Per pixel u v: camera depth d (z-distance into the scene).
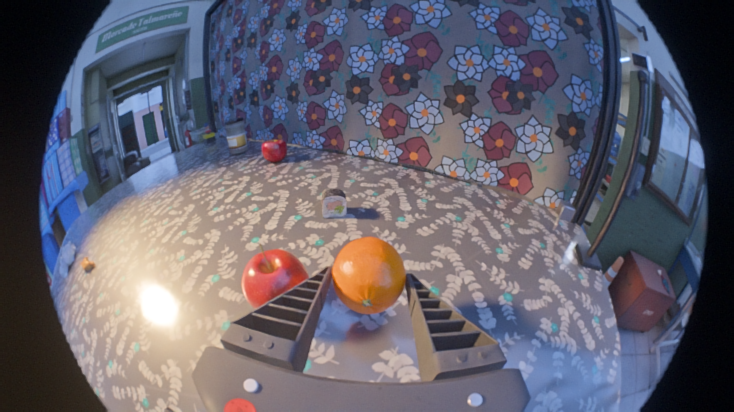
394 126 0.547
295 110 0.697
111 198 0.397
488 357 0.072
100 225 0.244
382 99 0.527
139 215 0.322
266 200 0.403
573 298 0.190
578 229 0.333
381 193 0.440
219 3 0.534
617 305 0.657
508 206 0.412
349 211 0.378
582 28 0.156
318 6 0.439
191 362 0.117
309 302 0.111
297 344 0.078
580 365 0.104
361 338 0.182
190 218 0.333
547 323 0.171
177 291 0.187
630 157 0.138
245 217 0.348
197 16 1.631
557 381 0.103
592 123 0.271
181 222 0.318
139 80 2.375
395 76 0.473
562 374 0.107
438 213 0.380
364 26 0.430
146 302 0.151
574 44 0.198
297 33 0.524
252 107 0.810
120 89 1.830
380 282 0.133
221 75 0.826
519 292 0.219
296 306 0.113
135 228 0.276
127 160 2.827
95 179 1.106
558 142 0.339
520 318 0.186
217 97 0.967
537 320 0.178
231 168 0.572
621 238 0.770
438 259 0.279
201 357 0.050
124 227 0.269
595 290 0.188
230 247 0.277
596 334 0.127
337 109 0.626
